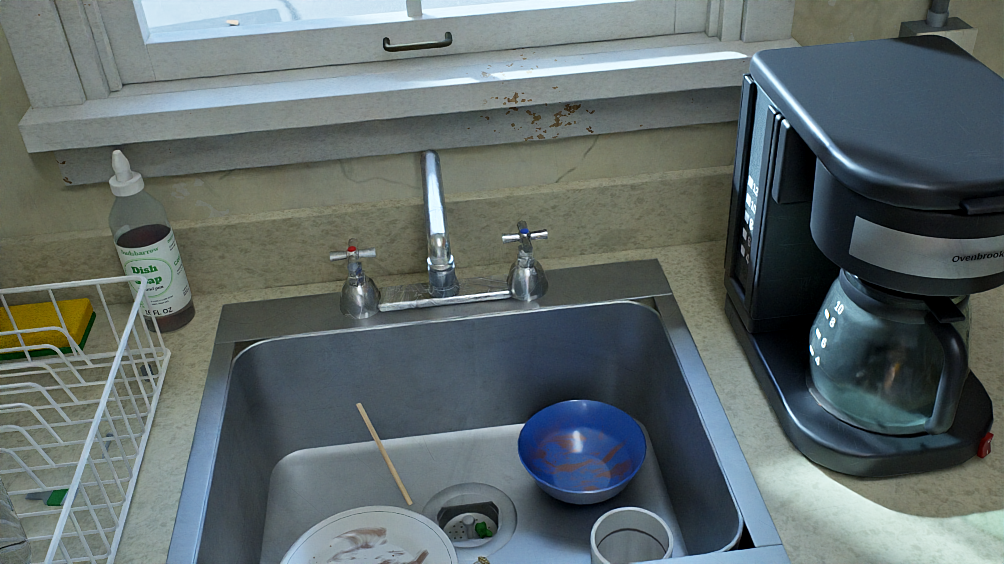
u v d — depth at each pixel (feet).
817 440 2.873
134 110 3.302
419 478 3.767
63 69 3.285
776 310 3.209
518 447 3.608
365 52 3.519
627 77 3.409
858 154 2.413
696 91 3.611
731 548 2.708
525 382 3.825
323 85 3.397
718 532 3.002
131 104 3.345
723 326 3.524
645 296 3.679
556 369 3.808
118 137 3.321
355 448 3.888
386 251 3.830
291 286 3.874
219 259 3.763
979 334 3.414
